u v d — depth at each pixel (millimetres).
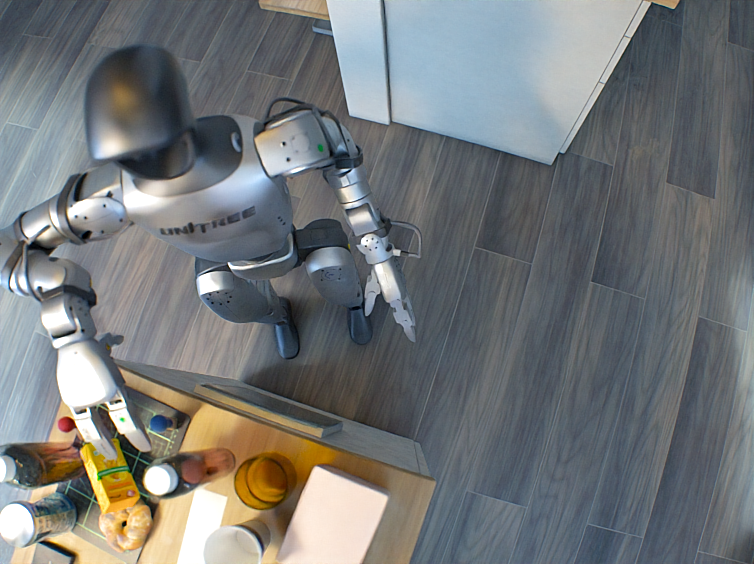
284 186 840
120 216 702
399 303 991
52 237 700
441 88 1604
